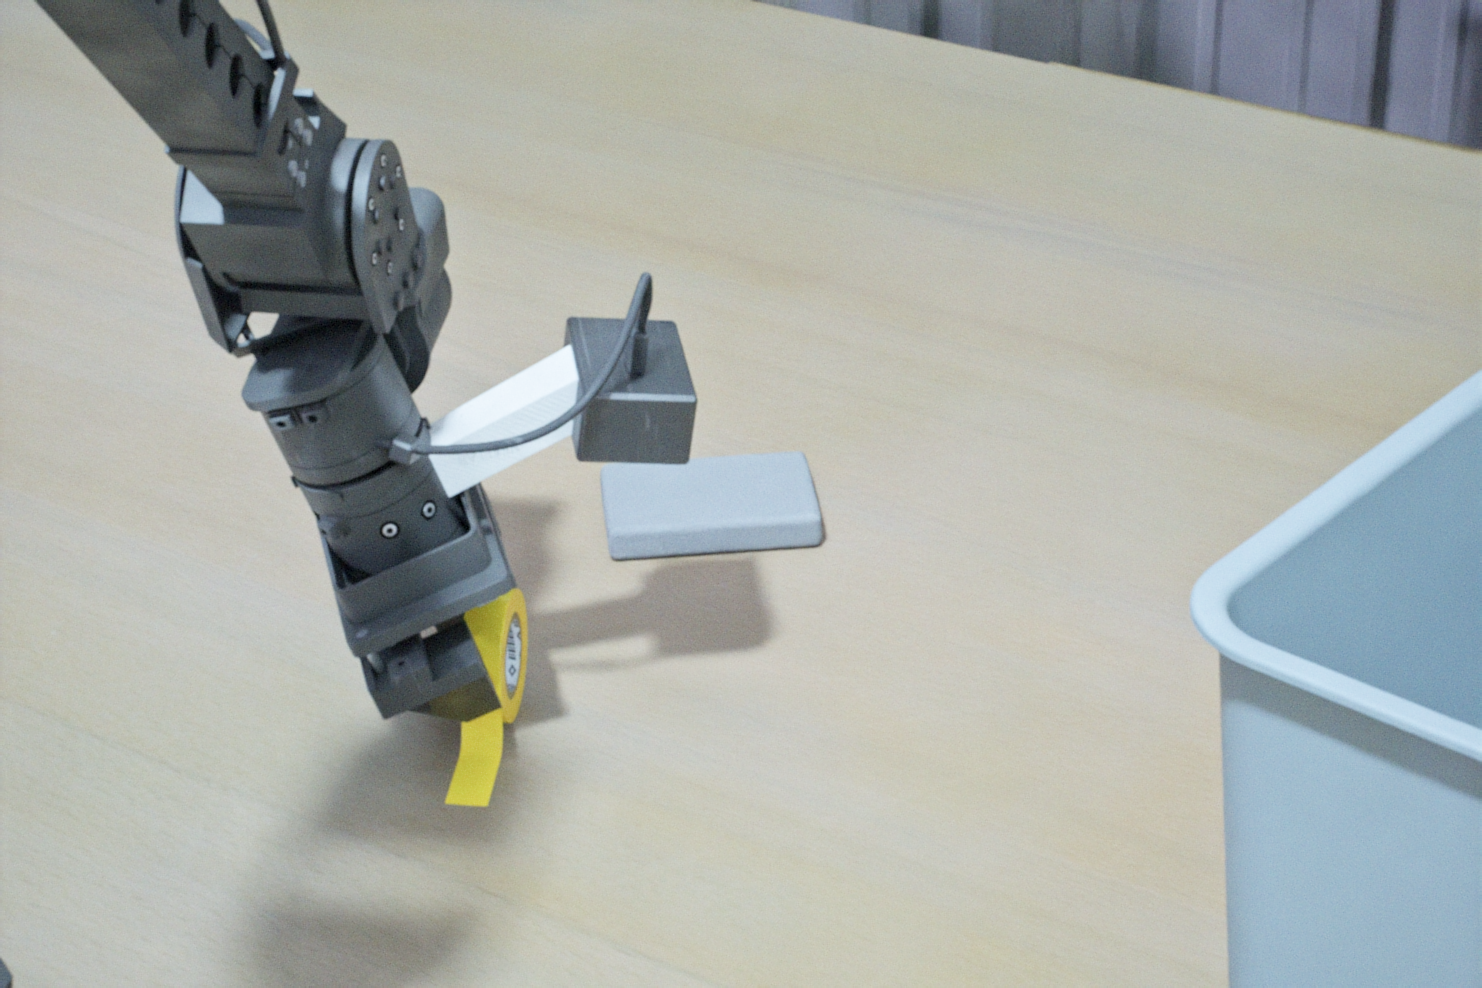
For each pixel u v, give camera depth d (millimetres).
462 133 1865
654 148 1840
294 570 1421
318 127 1127
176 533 1453
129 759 1290
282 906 1200
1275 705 875
